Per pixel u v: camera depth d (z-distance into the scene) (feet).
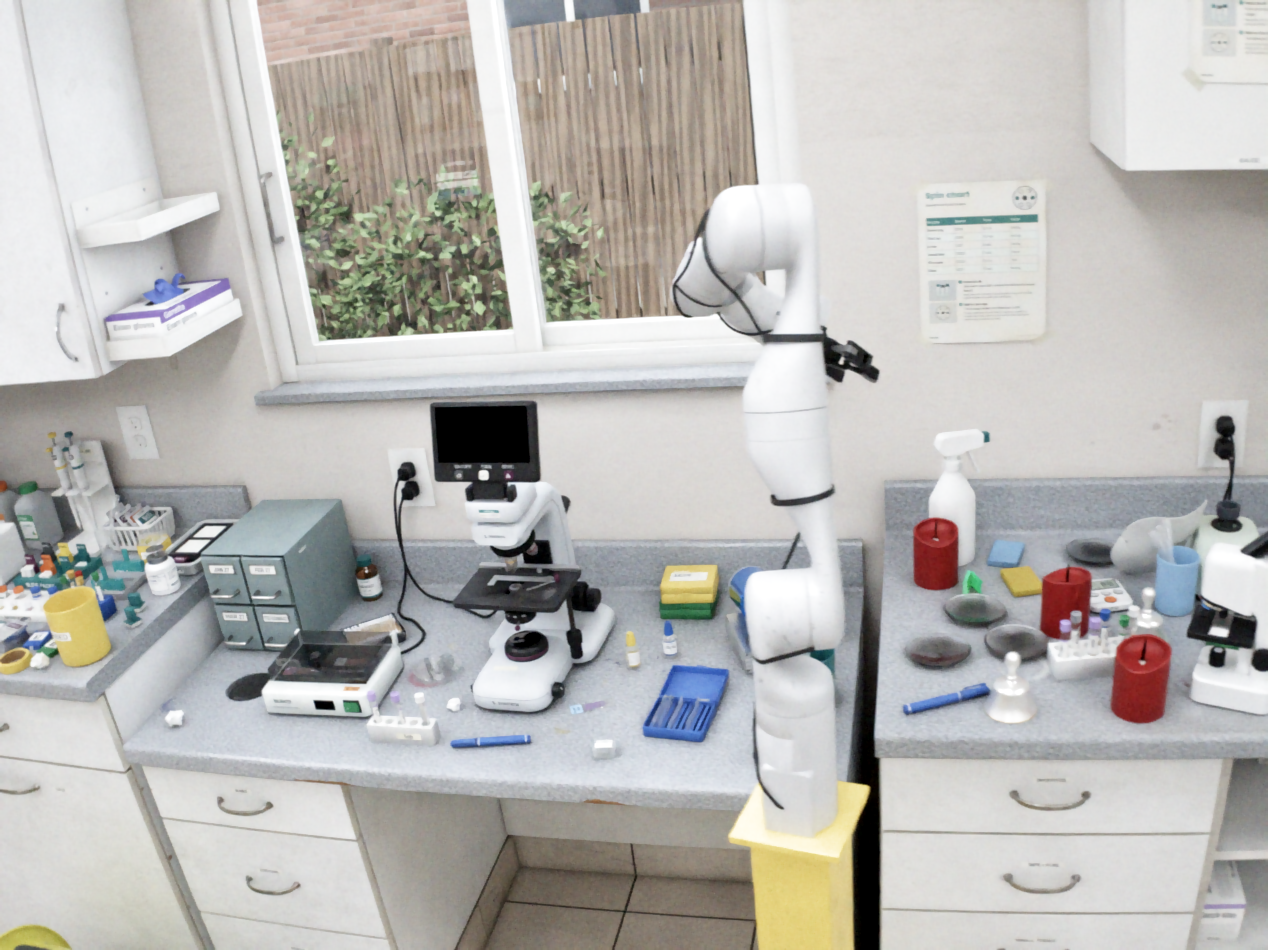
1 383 6.687
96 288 6.473
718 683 6.277
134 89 6.762
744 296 4.995
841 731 5.805
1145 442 6.432
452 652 6.957
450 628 7.236
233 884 6.696
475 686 6.324
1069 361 6.342
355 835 6.266
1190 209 5.854
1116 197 5.920
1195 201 5.830
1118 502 6.539
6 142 5.993
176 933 7.063
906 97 5.953
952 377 6.530
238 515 7.919
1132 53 4.670
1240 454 6.315
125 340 6.527
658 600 7.292
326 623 7.364
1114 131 5.082
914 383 6.593
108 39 6.474
